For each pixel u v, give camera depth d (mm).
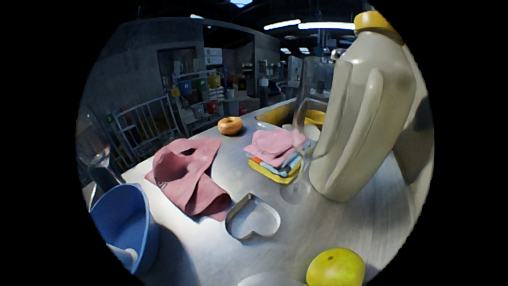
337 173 228
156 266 72
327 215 152
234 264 101
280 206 179
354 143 328
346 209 153
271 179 231
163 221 139
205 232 138
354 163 248
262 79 2571
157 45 1543
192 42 2122
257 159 267
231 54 6487
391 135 180
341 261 57
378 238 78
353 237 108
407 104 115
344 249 72
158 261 80
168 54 3836
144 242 64
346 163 252
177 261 90
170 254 96
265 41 3849
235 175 242
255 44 3593
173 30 1600
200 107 1891
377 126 272
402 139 127
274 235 137
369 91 499
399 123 147
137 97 1737
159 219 140
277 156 259
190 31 1908
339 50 271
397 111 161
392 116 188
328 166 250
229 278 84
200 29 2051
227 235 138
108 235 62
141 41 1207
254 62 4024
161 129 2153
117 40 752
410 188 70
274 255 112
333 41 2946
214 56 2994
